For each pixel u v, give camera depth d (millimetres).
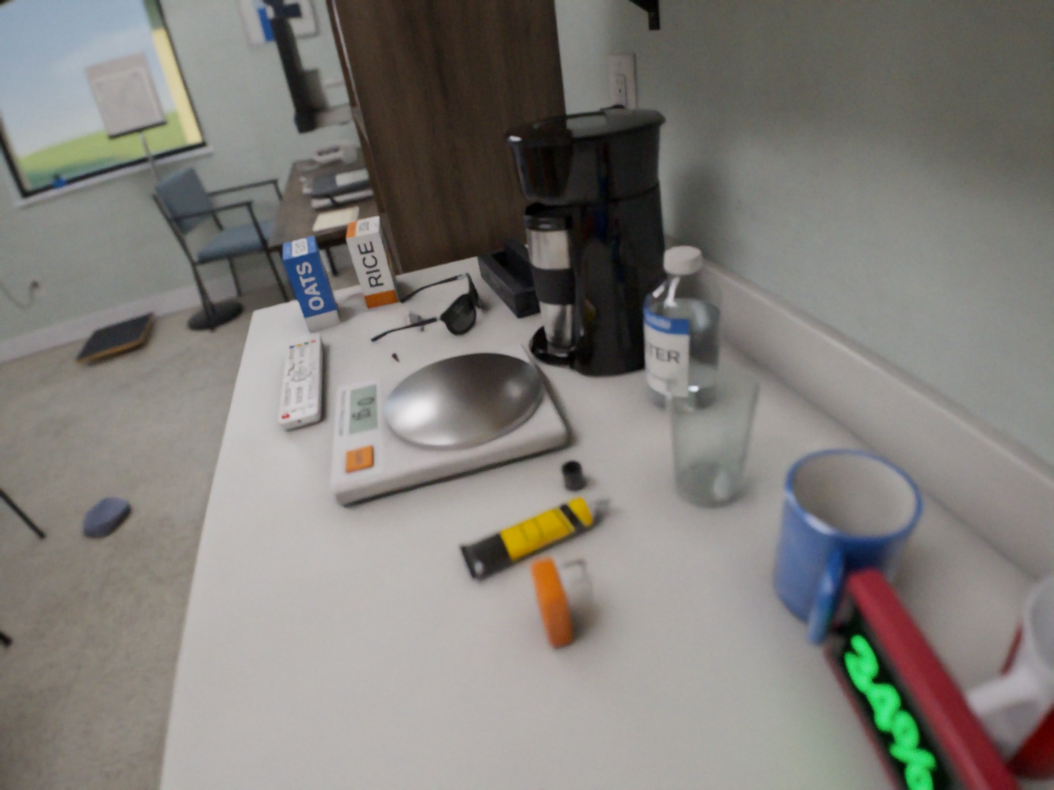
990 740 224
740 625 387
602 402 628
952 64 350
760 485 495
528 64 981
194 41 2960
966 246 384
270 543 512
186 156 3209
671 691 356
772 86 526
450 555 475
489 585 445
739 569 426
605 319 640
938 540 417
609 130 538
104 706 1325
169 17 2861
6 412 2788
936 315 427
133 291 3489
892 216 441
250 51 3079
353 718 366
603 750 331
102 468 2232
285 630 431
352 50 888
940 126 375
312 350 782
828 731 318
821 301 551
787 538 365
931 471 447
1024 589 367
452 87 962
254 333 910
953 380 427
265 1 2973
